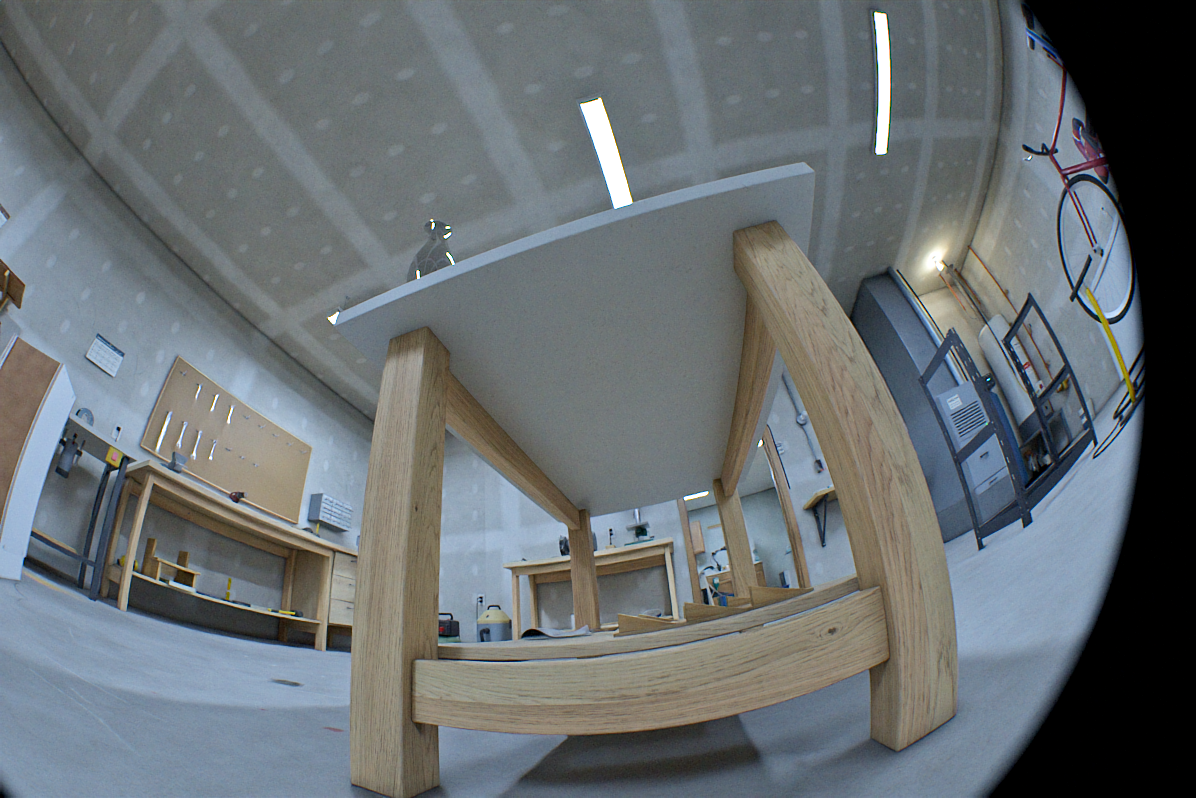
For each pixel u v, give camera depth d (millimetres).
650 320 736
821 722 291
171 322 2535
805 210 508
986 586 321
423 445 617
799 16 1230
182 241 2541
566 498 1517
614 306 707
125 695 315
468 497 4331
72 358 1650
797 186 475
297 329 3490
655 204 546
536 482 1211
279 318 3359
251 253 2746
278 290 3087
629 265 630
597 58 1740
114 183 1944
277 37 1488
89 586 1346
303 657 1786
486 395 933
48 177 1354
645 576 3124
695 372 875
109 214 1974
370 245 2800
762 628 302
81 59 1017
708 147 2134
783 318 461
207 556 2327
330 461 3973
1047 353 1104
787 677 249
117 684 340
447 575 3898
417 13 1515
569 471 1314
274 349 3614
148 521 1964
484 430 941
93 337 1834
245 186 2269
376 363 829
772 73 1615
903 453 285
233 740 350
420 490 574
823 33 1260
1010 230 1374
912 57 1048
